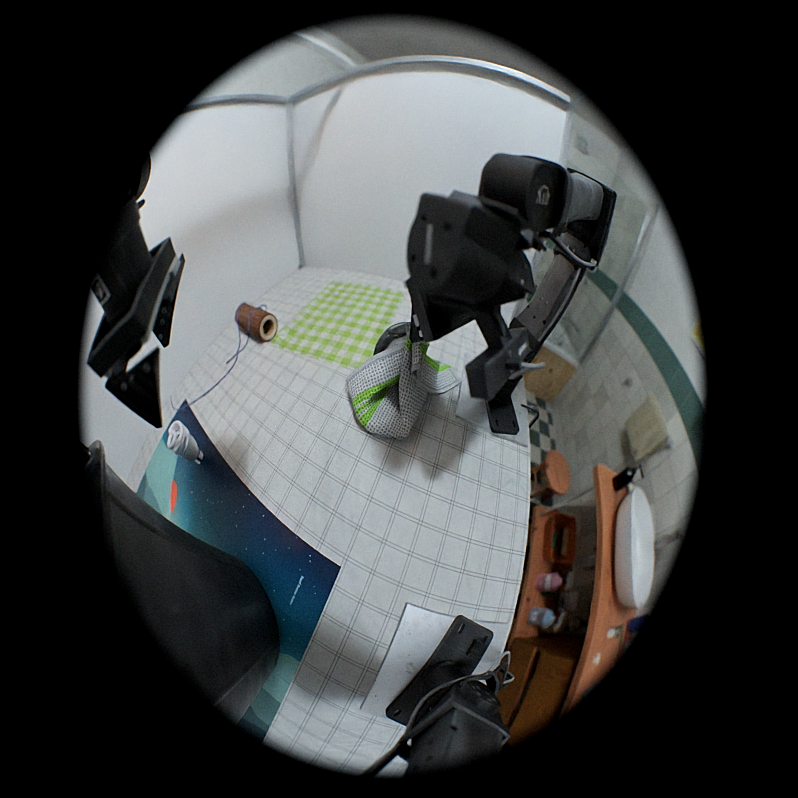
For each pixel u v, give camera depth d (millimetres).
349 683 114
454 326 227
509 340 177
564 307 198
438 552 240
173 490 207
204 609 53
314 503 269
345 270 769
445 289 115
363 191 514
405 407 332
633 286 458
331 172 479
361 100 256
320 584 201
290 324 502
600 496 400
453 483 302
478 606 187
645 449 325
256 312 442
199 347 433
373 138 363
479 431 360
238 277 510
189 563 71
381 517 268
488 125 228
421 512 275
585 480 824
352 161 437
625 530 225
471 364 166
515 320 278
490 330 179
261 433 325
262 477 279
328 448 324
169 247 57
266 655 90
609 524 322
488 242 95
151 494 172
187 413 320
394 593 205
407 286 209
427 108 249
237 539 208
